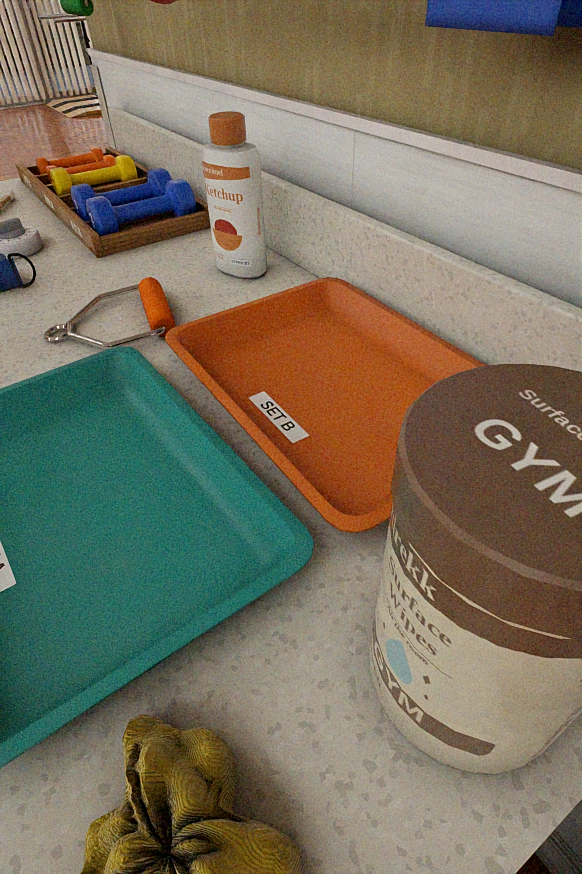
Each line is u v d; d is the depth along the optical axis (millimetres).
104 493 422
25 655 324
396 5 487
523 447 190
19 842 257
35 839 258
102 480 433
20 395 490
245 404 500
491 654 189
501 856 247
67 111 5692
